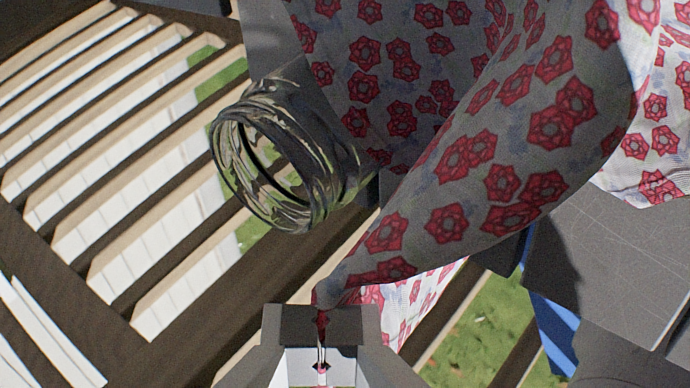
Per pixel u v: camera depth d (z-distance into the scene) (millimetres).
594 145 121
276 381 143
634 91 114
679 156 170
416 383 131
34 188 982
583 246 262
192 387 681
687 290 232
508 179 130
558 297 296
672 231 221
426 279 208
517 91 134
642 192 184
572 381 388
